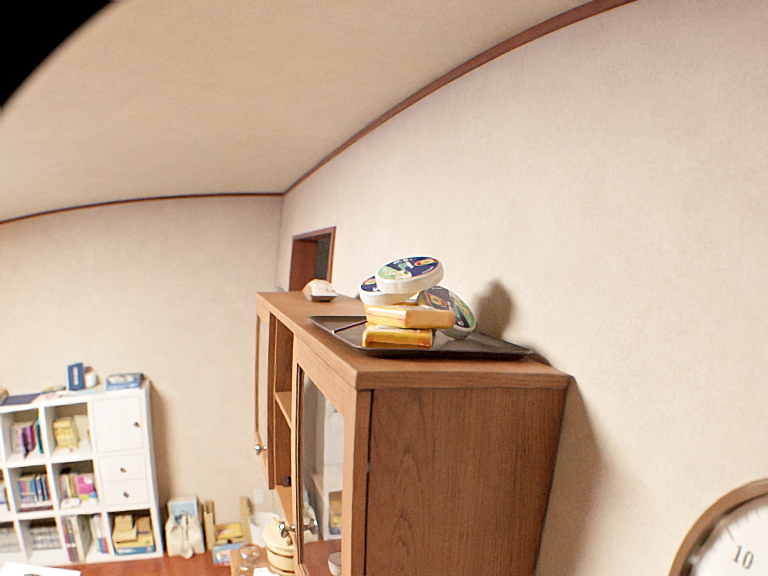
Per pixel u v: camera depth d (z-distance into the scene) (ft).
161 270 9.456
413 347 2.185
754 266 1.368
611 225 1.918
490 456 2.256
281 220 10.153
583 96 1.893
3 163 3.248
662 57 1.441
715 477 1.628
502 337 2.752
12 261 7.514
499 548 2.478
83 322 9.002
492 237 2.736
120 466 9.728
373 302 2.638
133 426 9.581
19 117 2.225
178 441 11.096
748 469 1.501
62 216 7.773
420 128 3.466
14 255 7.487
